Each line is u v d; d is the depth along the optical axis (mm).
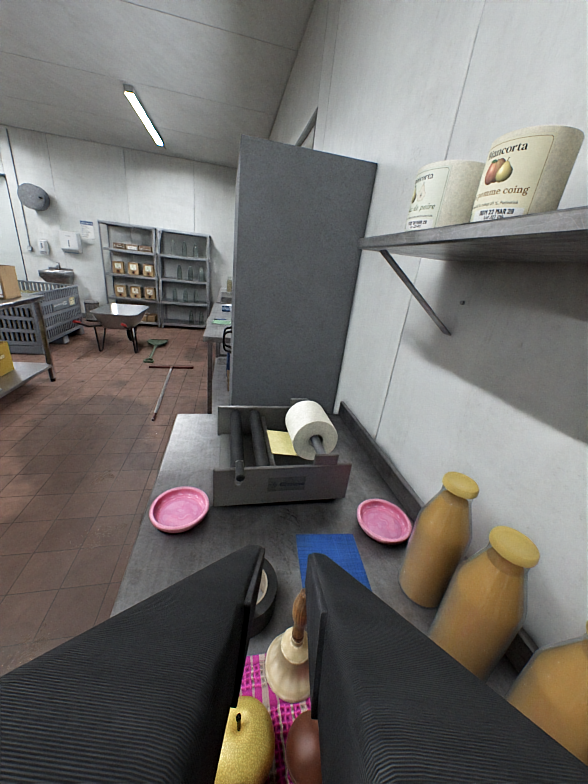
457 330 624
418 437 740
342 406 1173
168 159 5207
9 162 4815
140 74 2844
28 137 4747
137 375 3556
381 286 939
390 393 871
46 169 4937
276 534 646
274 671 414
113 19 2186
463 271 613
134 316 4072
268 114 3322
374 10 1040
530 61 486
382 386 916
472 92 603
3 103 3861
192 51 2431
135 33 2303
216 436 970
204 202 5556
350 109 1228
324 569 73
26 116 4201
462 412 605
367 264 1038
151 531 619
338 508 736
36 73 3046
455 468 619
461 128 629
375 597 60
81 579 1353
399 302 838
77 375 3370
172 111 3523
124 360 3969
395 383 847
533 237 259
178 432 967
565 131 315
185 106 3365
